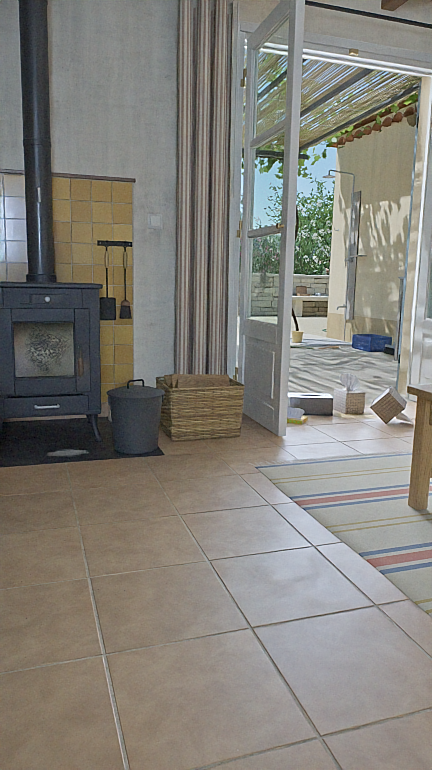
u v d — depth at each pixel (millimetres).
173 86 3074
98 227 3071
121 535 1768
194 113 3076
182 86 2911
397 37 3421
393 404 3190
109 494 2101
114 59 2959
